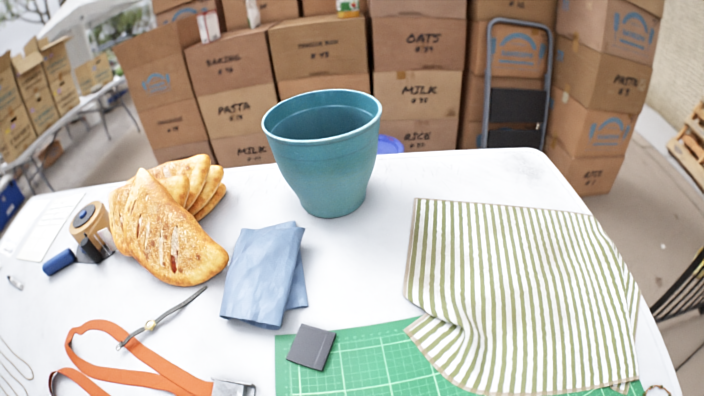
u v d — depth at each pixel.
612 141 1.273
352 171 0.411
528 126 1.679
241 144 1.746
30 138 1.244
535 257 0.390
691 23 1.528
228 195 0.551
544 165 0.571
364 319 0.344
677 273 0.948
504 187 0.523
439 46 1.424
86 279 0.372
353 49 1.425
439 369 0.281
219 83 1.477
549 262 0.379
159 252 0.365
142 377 0.256
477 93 1.546
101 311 0.325
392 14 1.313
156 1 1.393
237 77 1.469
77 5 2.559
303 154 0.373
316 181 0.406
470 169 0.572
